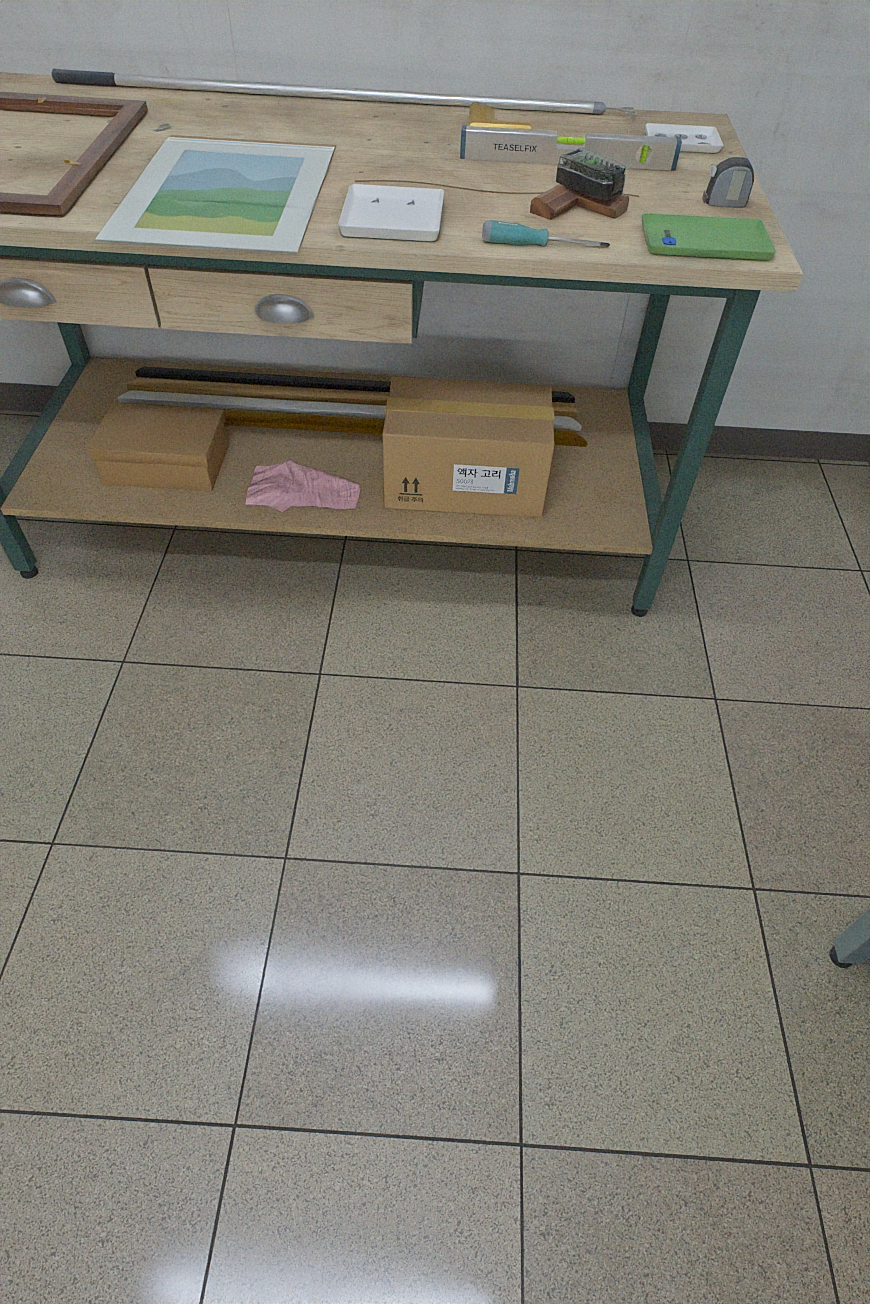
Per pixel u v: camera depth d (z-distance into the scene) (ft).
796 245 6.294
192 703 5.740
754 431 7.574
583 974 4.639
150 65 5.614
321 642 6.133
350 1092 4.221
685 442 5.183
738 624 6.388
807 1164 4.090
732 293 4.419
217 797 5.277
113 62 5.614
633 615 6.413
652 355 6.739
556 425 6.696
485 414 5.706
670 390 7.308
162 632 6.145
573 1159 4.066
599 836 5.189
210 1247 3.801
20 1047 4.307
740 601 6.547
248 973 4.582
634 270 4.196
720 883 5.014
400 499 5.957
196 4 5.340
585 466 6.428
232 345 7.199
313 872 4.973
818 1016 4.537
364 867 5.004
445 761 5.505
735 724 5.778
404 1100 4.206
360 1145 4.074
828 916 4.905
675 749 5.627
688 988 4.609
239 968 4.598
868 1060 4.403
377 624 6.266
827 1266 3.830
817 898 4.975
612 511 6.095
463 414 5.697
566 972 4.643
